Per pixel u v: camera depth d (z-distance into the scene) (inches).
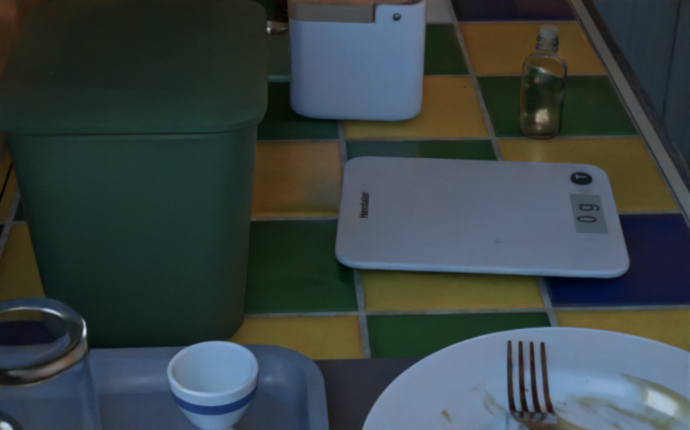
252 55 34.97
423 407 29.07
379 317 37.72
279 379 31.48
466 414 29.35
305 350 36.30
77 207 33.30
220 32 36.08
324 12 46.12
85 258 34.20
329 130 47.76
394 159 44.36
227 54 34.86
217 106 32.27
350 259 38.96
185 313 35.41
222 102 32.45
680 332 37.28
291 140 47.18
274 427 30.26
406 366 32.57
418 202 41.90
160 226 33.76
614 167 45.65
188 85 33.11
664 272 39.94
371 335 36.98
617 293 38.93
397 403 29.09
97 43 35.29
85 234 33.78
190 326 35.67
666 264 40.33
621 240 40.10
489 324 37.49
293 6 46.15
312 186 44.19
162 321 35.52
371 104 47.82
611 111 49.42
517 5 58.46
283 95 50.19
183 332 35.77
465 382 29.89
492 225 40.75
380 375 32.24
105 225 33.65
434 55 53.66
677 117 102.88
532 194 42.45
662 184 44.68
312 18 46.26
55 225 33.61
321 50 46.87
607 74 52.44
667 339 36.97
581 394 30.26
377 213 41.28
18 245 40.75
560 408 29.92
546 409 29.57
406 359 32.82
